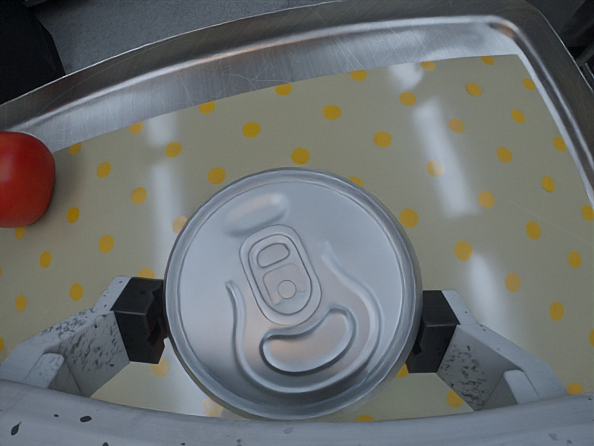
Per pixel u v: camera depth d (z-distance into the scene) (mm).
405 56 206
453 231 172
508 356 66
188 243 85
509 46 208
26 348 57
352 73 201
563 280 161
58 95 200
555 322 155
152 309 80
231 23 191
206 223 85
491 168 180
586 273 160
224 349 76
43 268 177
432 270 167
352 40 212
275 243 82
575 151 184
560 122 190
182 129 196
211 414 153
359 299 78
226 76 208
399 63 205
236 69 209
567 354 150
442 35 211
